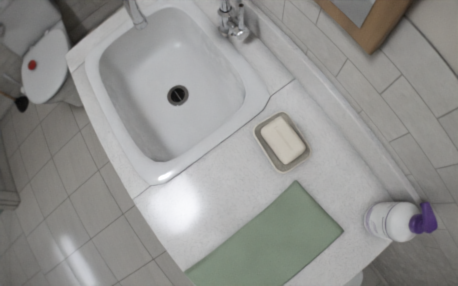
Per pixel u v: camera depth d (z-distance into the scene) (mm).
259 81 579
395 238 385
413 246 584
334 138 556
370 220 471
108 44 615
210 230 510
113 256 1262
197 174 538
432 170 358
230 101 713
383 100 379
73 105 1440
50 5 1073
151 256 1274
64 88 1112
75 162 1397
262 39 598
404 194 459
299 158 540
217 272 478
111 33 620
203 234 508
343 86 461
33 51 1101
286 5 439
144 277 1238
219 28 615
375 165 505
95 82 583
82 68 604
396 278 920
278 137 515
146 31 675
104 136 558
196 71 743
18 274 1166
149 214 516
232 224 513
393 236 386
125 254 1269
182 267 489
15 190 1313
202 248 500
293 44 511
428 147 339
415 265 642
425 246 517
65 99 1250
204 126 702
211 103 721
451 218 365
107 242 1282
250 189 531
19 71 1356
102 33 630
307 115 569
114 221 1316
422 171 386
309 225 502
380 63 333
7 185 1247
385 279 1117
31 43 1141
